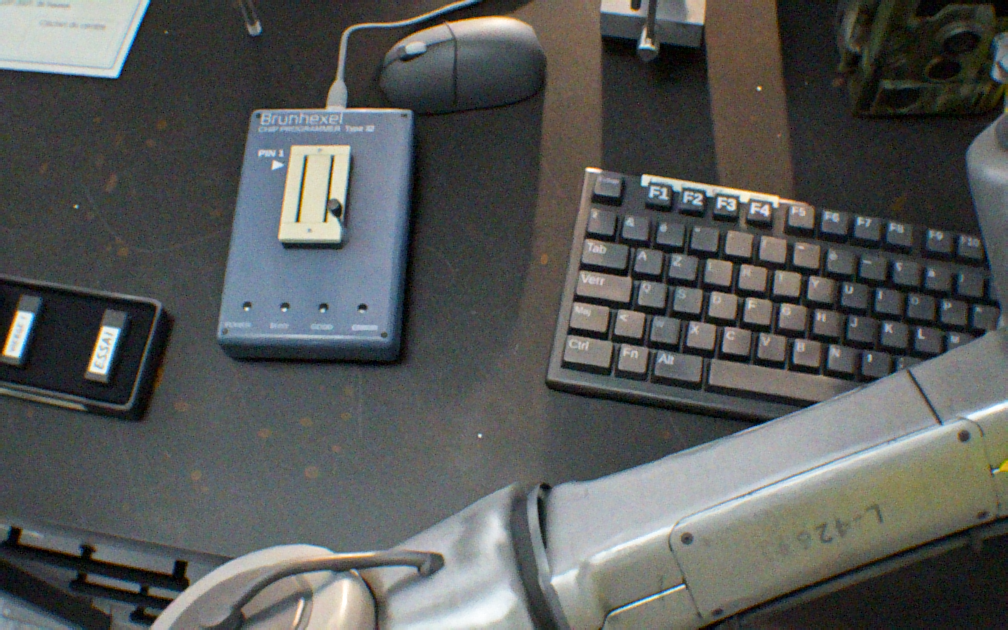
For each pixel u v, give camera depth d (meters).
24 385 0.603
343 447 0.595
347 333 0.592
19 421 0.605
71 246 0.651
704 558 0.383
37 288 0.626
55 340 0.609
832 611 0.551
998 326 0.437
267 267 0.609
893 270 0.609
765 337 0.594
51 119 0.690
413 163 0.650
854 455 0.374
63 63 0.706
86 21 0.721
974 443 0.363
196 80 0.698
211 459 0.594
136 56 0.708
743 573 0.385
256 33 0.710
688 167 0.661
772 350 0.591
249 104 0.688
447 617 0.380
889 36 0.603
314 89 0.691
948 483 0.370
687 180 0.657
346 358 0.606
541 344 0.617
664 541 0.383
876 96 0.651
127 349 0.606
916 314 0.597
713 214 0.627
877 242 0.618
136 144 0.679
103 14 0.722
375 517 0.579
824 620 0.550
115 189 0.666
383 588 0.402
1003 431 0.362
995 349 0.389
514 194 0.656
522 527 0.402
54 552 0.726
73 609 1.174
